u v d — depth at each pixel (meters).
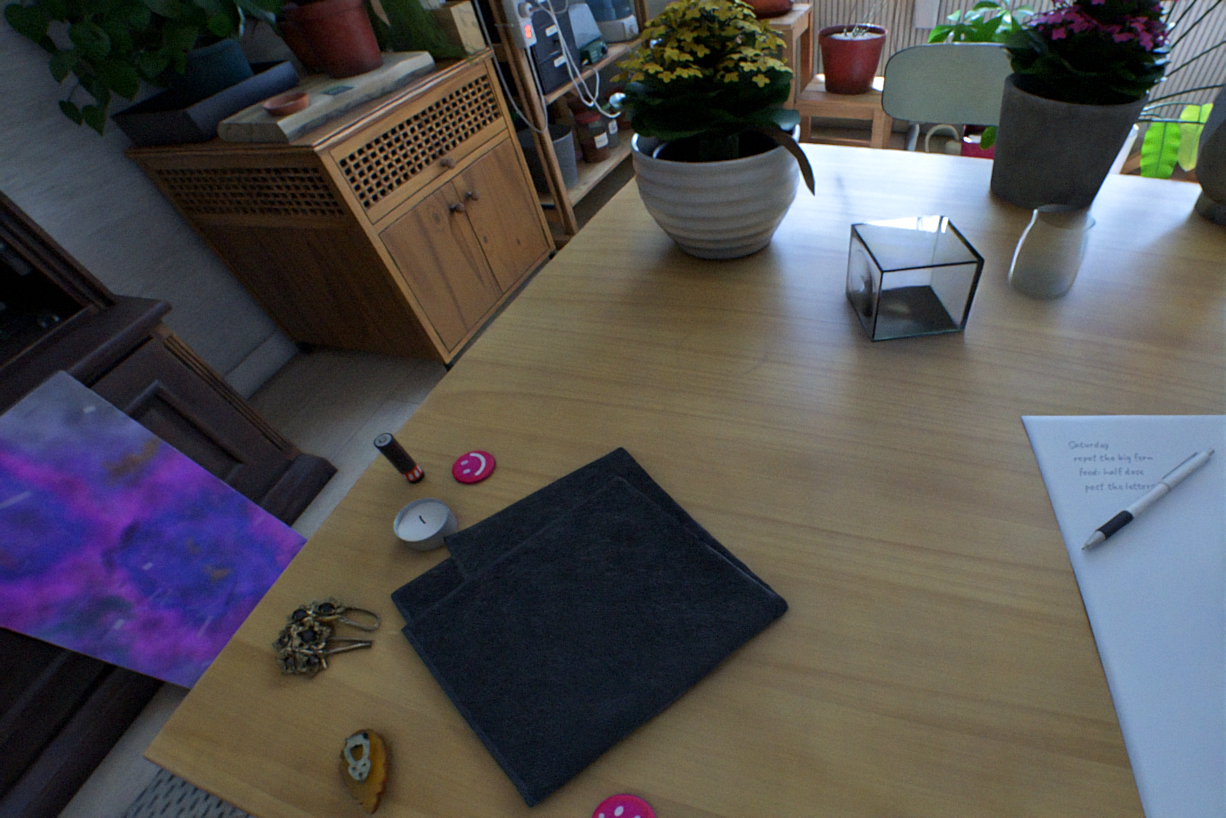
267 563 1.202
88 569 0.900
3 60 0.971
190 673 1.072
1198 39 1.756
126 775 0.991
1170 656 0.312
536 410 0.467
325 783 0.301
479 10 1.383
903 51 0.869
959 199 0.632
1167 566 0.346
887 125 1.935
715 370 0.480
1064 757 0.286
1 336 0.889
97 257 1.211
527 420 0.461
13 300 0.986
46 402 0.820
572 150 1.874
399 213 1.285
